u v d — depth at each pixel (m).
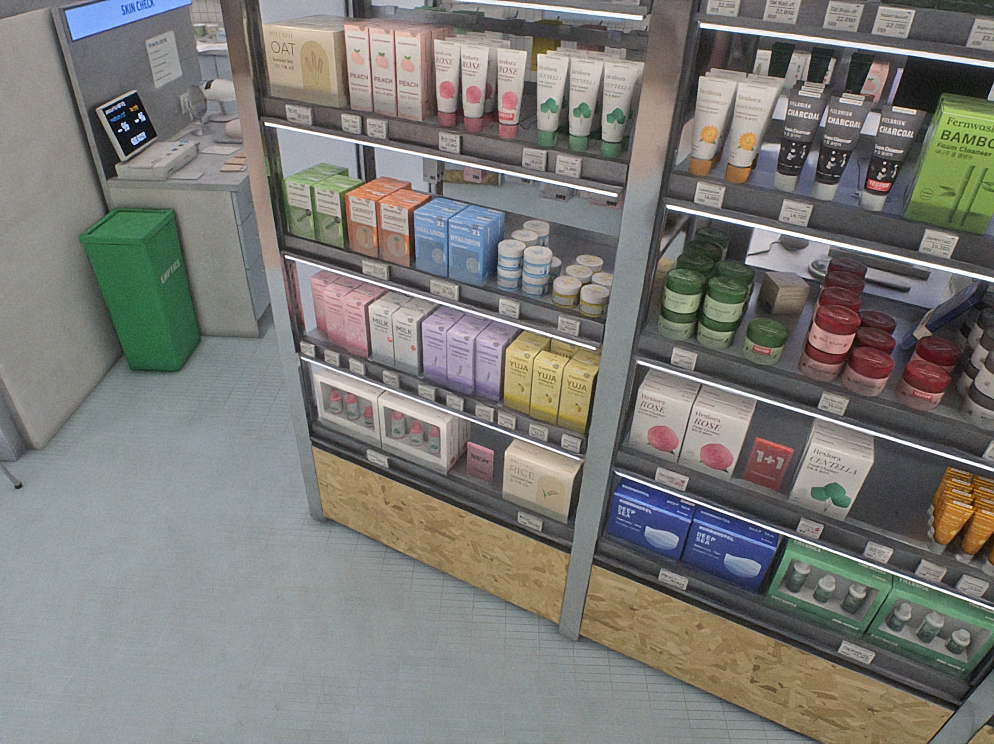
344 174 1.666
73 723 1.694
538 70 1.192
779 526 1.403
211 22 4.914
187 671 1.831
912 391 1.162
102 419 2.686
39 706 1.725
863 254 1.701
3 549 2.136
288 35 1.381
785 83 3.215
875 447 1.564
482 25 1.584
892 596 1.391
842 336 1.173
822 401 1.219
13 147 2.286
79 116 2.644
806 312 1.446
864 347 1.220
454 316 1.656
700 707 1.805
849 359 1.205
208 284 3.054
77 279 2.698
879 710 1.534
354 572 2.130
